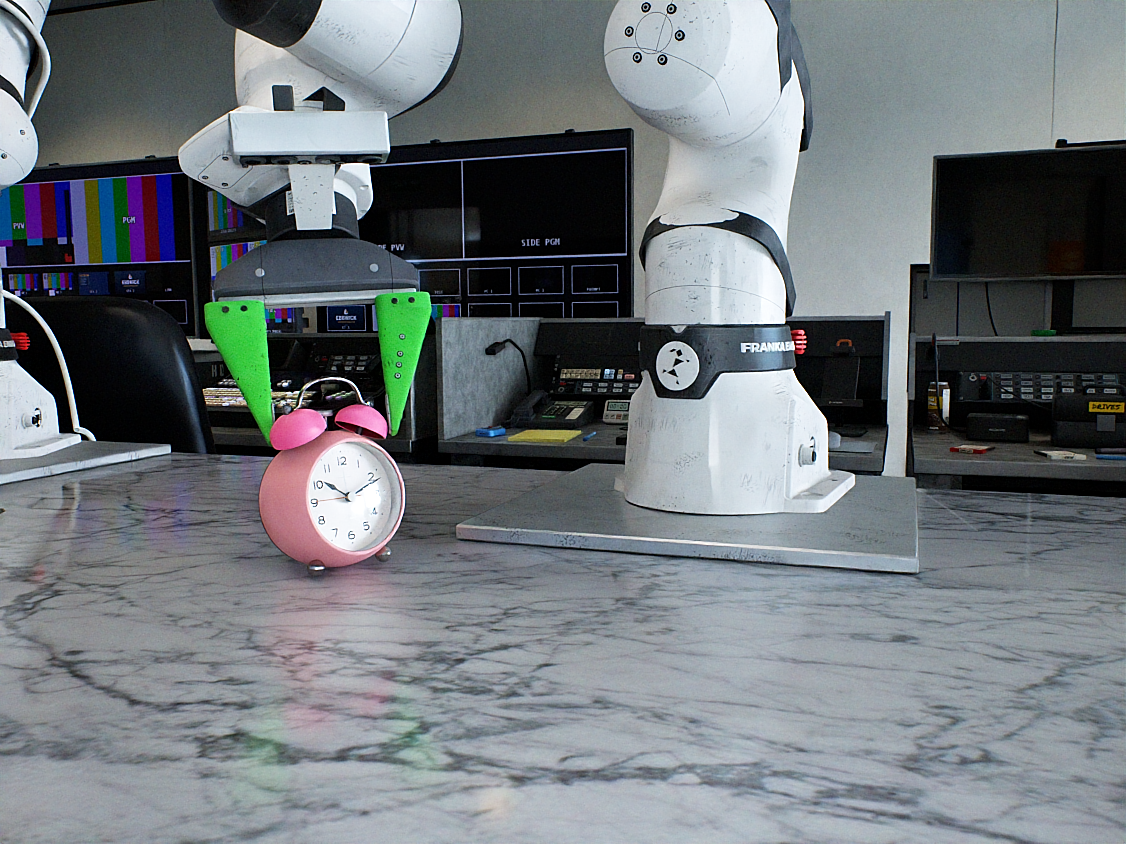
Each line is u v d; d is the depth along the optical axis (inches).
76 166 159.18
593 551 25.72
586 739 14.20
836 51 177.45
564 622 19.70
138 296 157.72
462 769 13.28
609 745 13.99
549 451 92.73
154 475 39.15
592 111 193.75
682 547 24.91
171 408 74.37
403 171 137.48
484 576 23.30
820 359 110.88
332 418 105.66
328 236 25.73
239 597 21.68
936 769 13.17
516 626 19.47
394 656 17.78
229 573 23.76
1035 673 16.69
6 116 38.17
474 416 103.28
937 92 172.54
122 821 11.96
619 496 31.18
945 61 171.61
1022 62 167.62
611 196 127.81
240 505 32.58
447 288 137.06
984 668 16.94
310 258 25.43
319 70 25.61
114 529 28.94
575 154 128.85
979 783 12.77
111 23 230.45
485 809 12.19
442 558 25.09
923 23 172.18
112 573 23.85
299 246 25.48
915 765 13.30
